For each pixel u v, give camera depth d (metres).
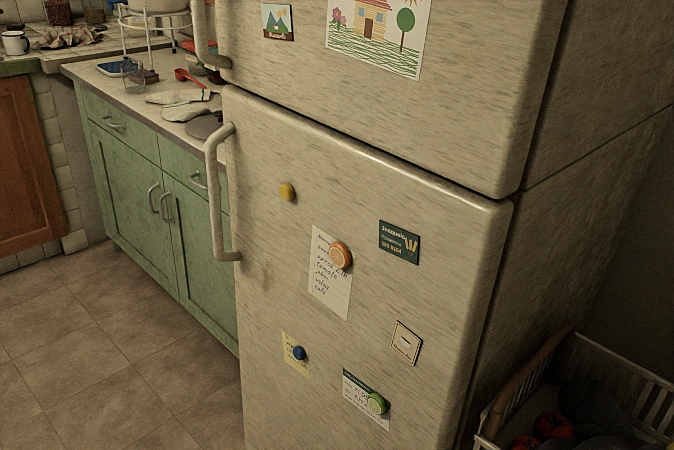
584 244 0.998
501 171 0.632
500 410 0.861
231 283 1.724
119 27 2.508
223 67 0.946
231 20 0.907
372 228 0.830
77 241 2.510
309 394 1.167
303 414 1.222
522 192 0.697
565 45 0.596
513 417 1.029
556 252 0.894
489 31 0.581
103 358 1.983
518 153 0.624
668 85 0.947
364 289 0.898
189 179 1.570
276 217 1.018
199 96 1.799
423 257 0.771
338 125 0.805
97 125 2.081
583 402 0.974
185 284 1.990
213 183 1.033
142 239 2.180
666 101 0.981
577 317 1.217
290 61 0.834
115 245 2.523
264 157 0.978
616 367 1.371
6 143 2.107
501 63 0.584
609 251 1.166
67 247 2.488
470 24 0.594
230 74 0.965
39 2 2.490
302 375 1.161
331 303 0.982
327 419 1.147
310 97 0.829
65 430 1.723
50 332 2.082
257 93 0.929
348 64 0.748
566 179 0.778
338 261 0.901
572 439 0.941
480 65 0.602
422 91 0.672
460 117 0.645
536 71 0.571
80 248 2.535
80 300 2.244
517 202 0.705
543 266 0.876
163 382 1.903
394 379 0.924
